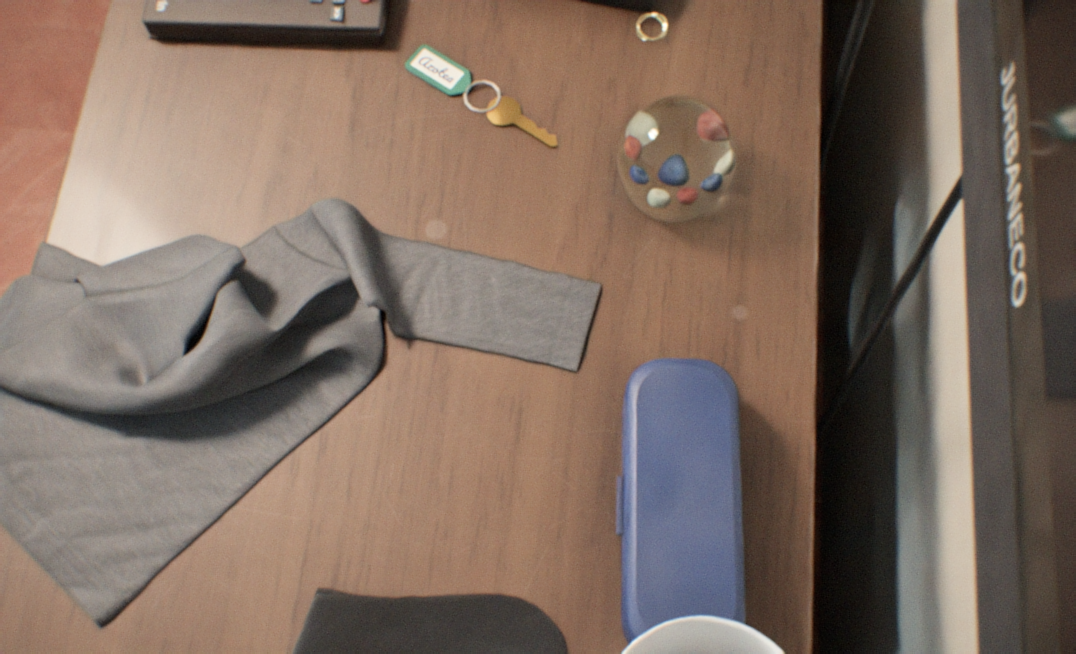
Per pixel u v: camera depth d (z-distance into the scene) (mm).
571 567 660
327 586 659
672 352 705
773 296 717
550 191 746
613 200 743
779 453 681
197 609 656
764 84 771
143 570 662
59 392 685
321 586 659
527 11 796
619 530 643
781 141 756
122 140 765
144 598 658
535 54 783
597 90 772
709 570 618
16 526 672
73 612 656
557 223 738
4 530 674
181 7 779
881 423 934
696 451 641
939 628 739
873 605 910
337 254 730
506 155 756
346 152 759
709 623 505
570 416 692
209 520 672
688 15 792
